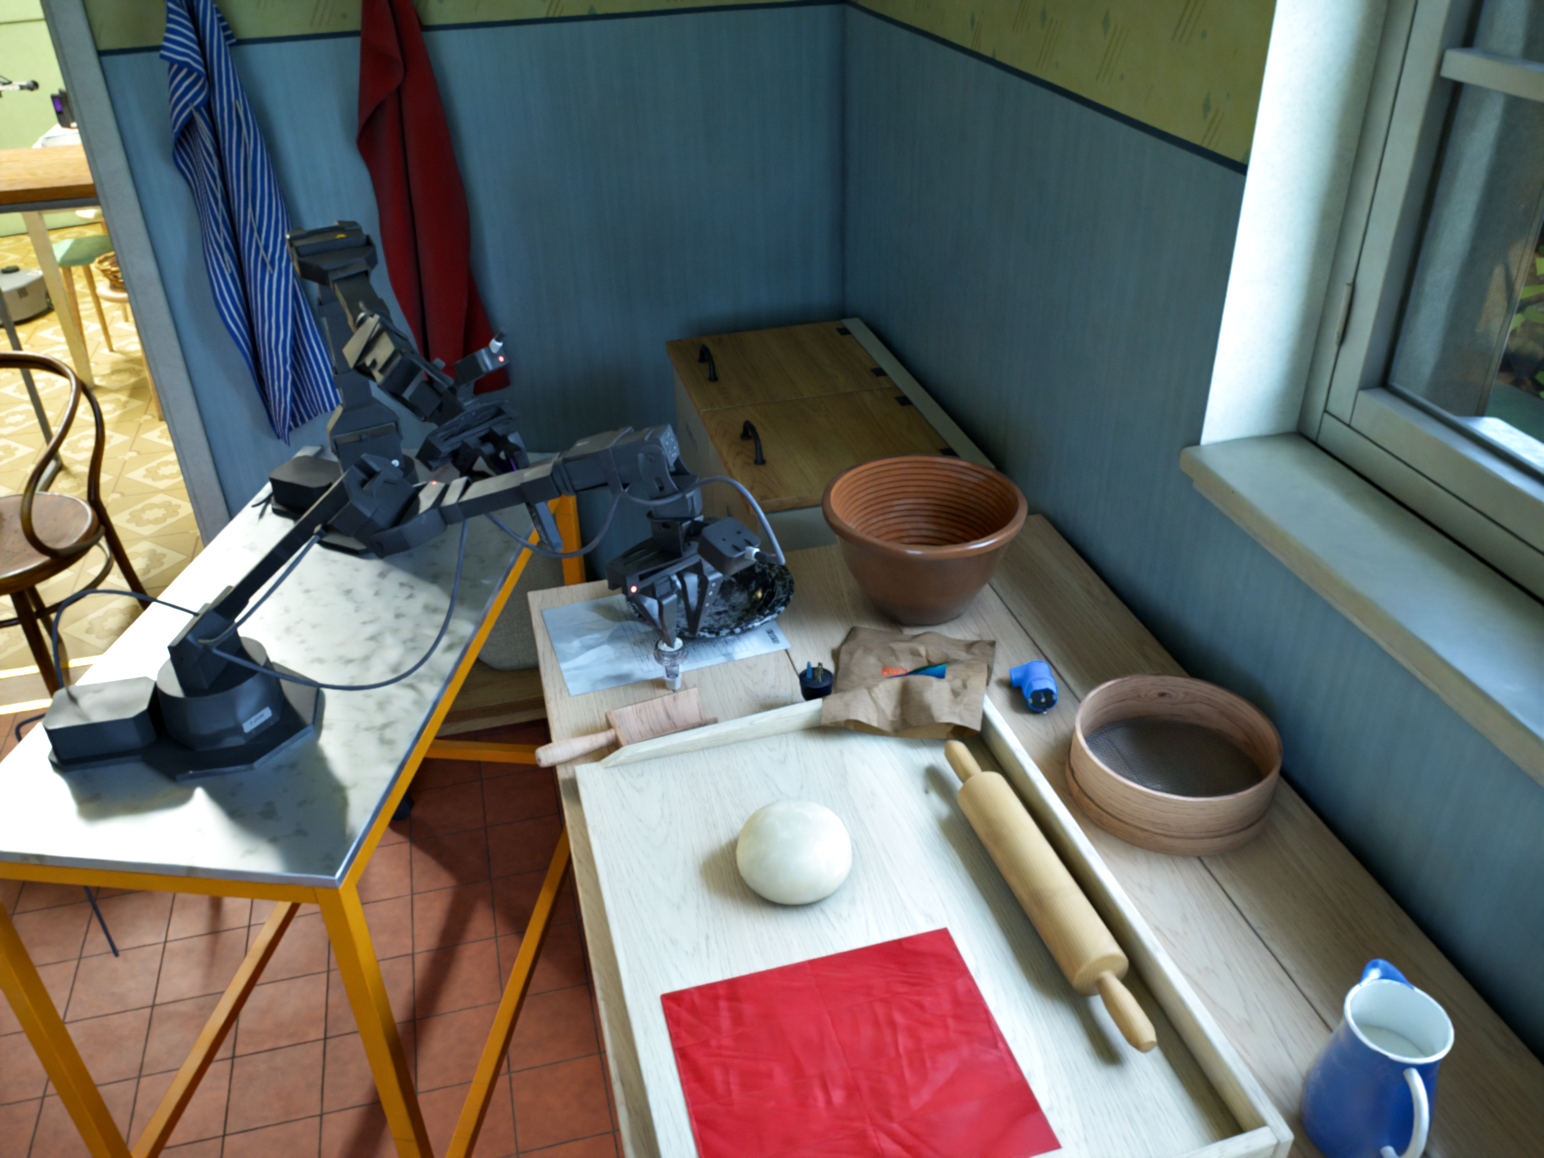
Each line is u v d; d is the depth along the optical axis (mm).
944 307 2246
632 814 1354
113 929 2311
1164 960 1113
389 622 1651
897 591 1610
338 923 1295
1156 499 1623
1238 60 1312
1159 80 1463
